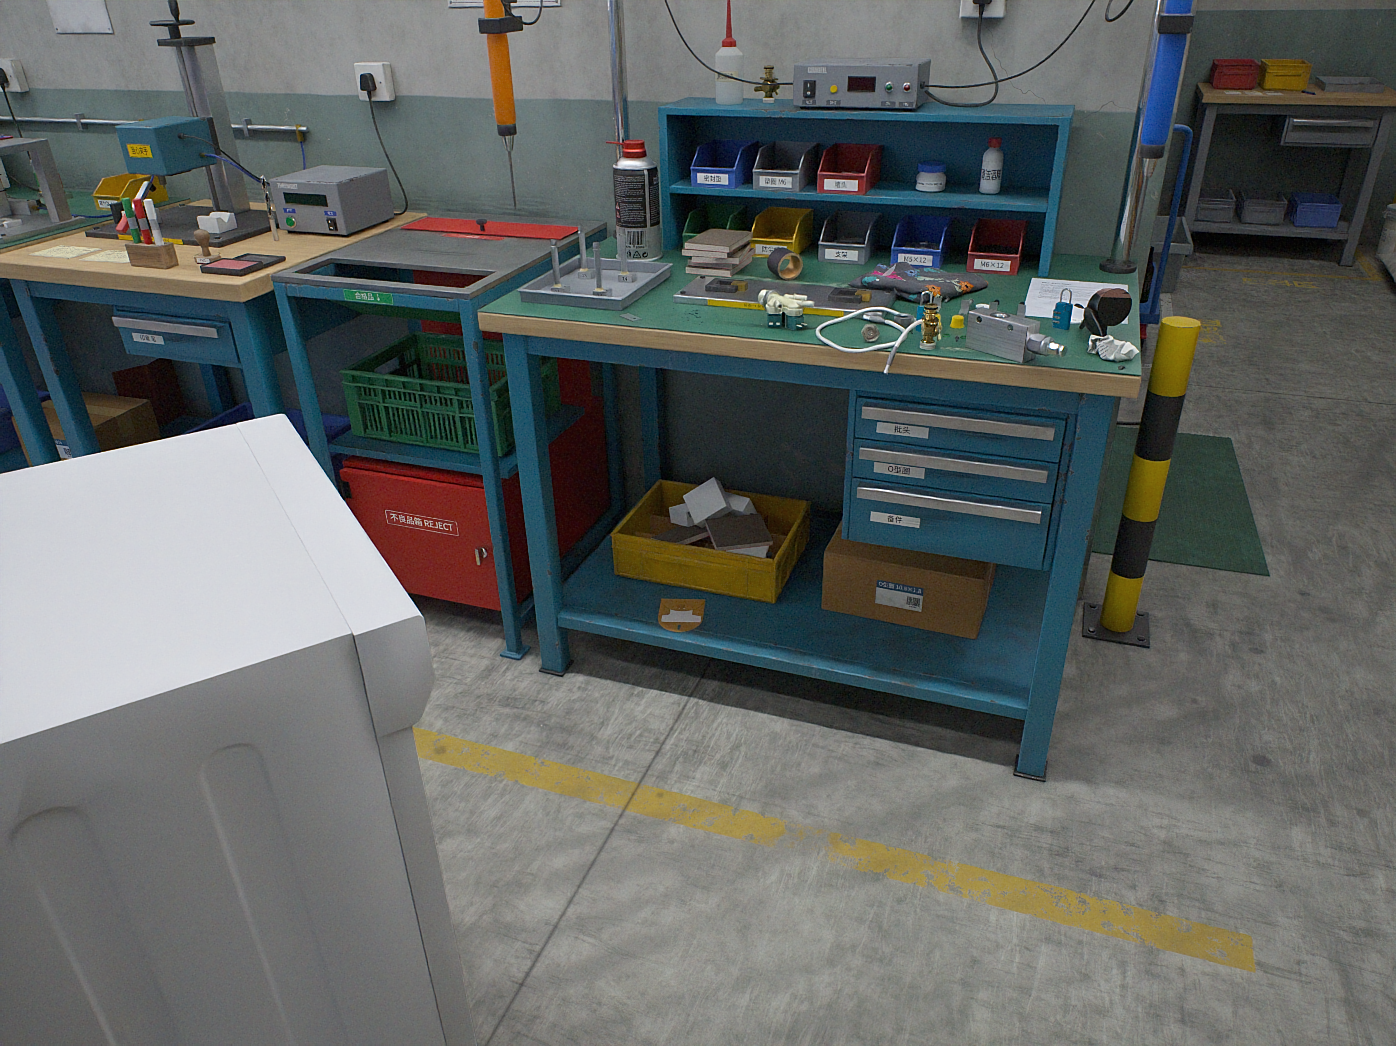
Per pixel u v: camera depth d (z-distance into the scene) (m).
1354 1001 1.570
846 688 2.269
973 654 2.104
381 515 2.396
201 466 1.302
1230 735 2.107
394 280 2.723
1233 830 1.880
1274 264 5.225
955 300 1.907
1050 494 1.736
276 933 1.071
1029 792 1.976
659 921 1.729
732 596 2.314
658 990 1.613
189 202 2.928
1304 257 5.331
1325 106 4.891
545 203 2.557
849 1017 1.565
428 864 1.140
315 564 1.084
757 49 2.212
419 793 1.092
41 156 2.537
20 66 2.919
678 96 2.318
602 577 2.398
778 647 2.139
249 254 2.305
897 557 2.159
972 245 2.090
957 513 1.813
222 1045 1.090
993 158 2.027
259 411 2.302
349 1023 1.175
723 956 1.665
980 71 2.083
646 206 2.142
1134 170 1.962
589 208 2.522
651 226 2.168
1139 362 1.600
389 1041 1.222
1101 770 2.025
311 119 2.677
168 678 0.912
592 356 1.914
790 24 2.166
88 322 3.317
